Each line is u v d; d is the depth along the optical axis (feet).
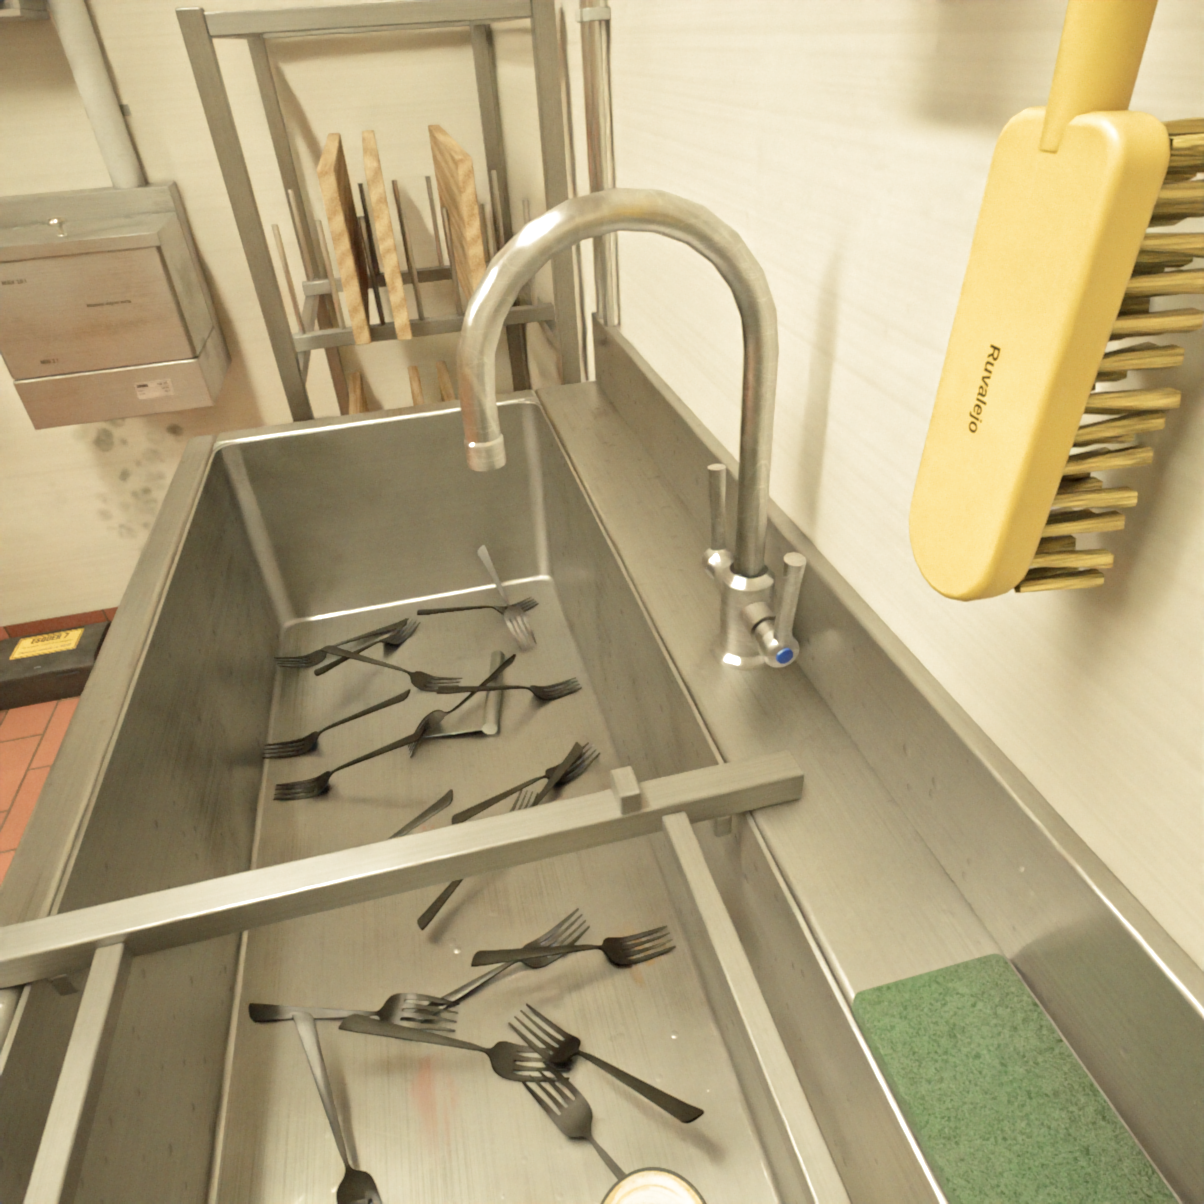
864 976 1.482
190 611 2.874
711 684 2.155
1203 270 0.836
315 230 5.960
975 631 1.491
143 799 2.206
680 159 2.509
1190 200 0.788
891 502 1.690
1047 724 1.347
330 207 3.914
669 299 2.861
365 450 3.834
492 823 1.710
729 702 2.094
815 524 2.056
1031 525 0.957
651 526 2.848
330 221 3.947
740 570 2.081
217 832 2.709
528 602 4.242
